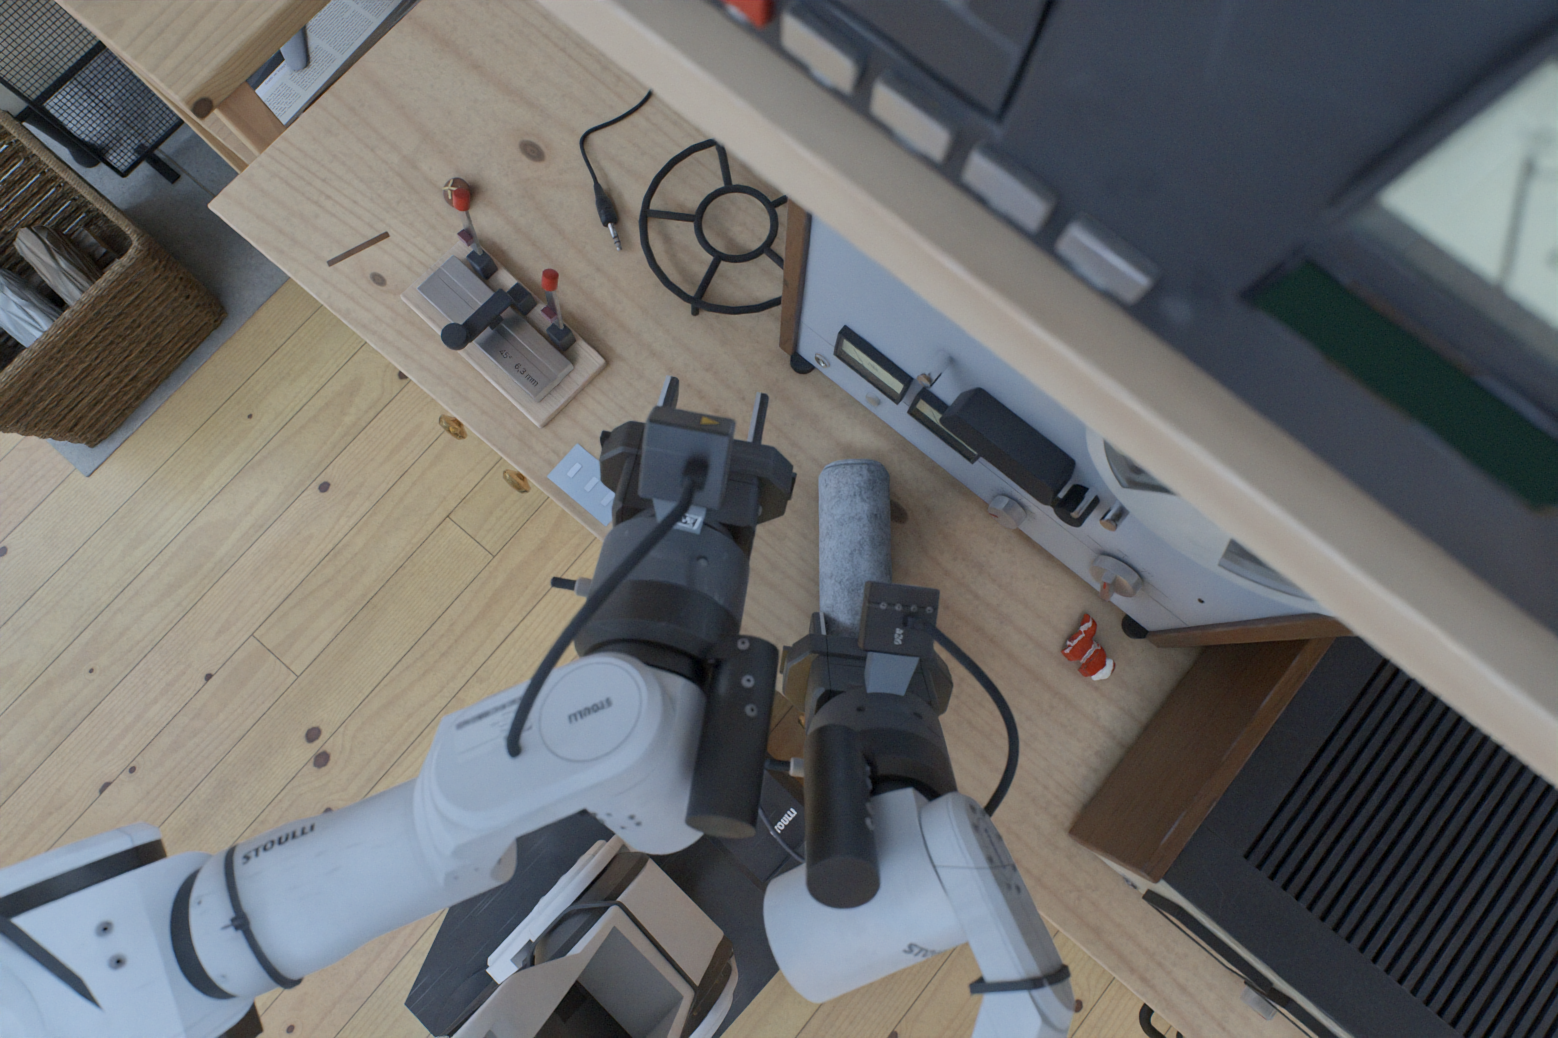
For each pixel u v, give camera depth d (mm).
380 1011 1338
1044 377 224
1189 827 529
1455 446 159
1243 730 540
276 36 746
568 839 1220
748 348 724
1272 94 129
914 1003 1344
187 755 1402
